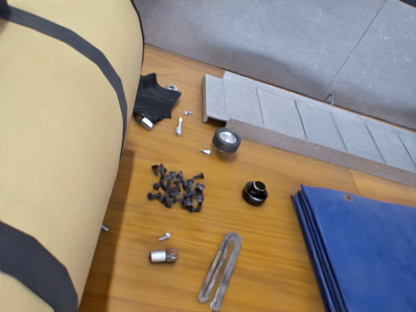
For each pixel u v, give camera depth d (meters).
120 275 0.593
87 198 0.330
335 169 1.021
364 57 1.186
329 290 0.695
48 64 0.372
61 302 0.282
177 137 0.873
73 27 0.449
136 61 0.571
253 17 1.083
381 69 1.217
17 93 0.319
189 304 0.602
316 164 1.005
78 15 0.466
